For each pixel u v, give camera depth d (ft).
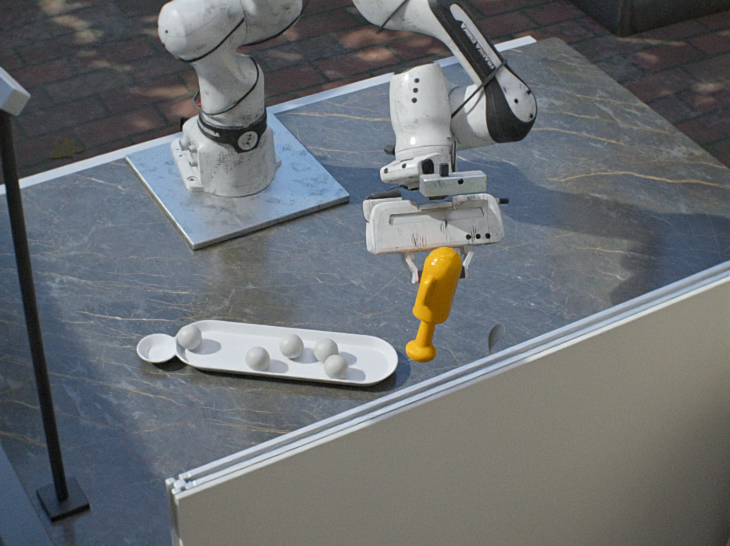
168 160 8.458
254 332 7.309
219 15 7.447
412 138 6.657
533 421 4.608
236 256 7.840
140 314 7.437
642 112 9.147
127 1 14.980
